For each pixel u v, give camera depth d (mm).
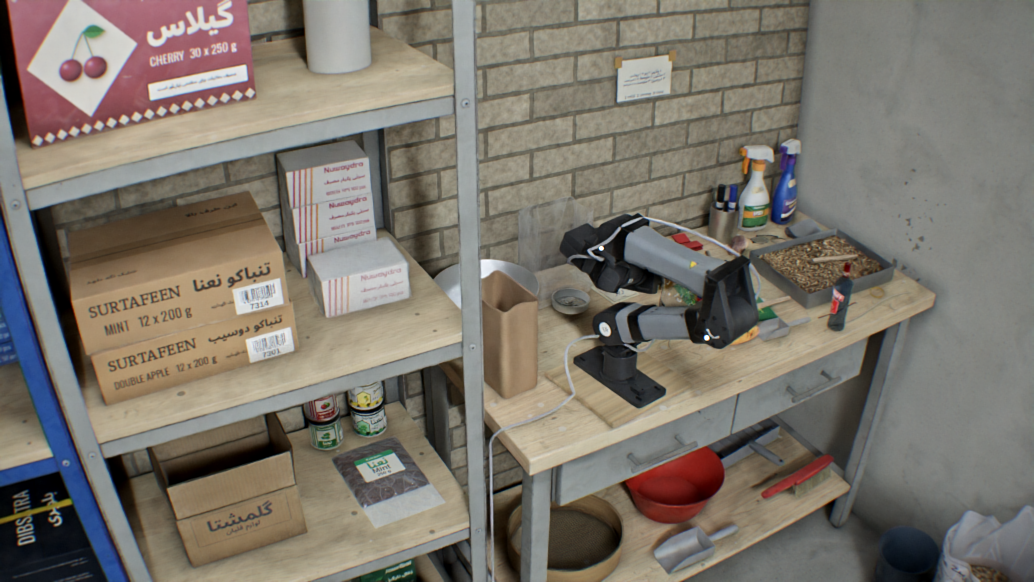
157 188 1531
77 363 1367
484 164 1841
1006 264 1707
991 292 1764
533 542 1640
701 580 2190
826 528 2318
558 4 1743
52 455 1183
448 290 1850
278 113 1143
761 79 2097
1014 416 1758
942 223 1860
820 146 2178
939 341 1947
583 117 1902
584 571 1936
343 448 1854
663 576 1990
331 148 1591
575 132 1911
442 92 1226
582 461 1562
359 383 1390
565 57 1810
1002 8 1532
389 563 1618
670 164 2082
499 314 1521
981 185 1724
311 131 1160
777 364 1682
